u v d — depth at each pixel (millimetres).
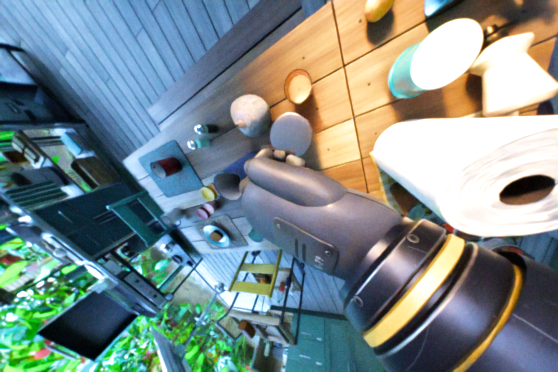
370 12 281
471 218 189
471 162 162
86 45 1298
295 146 311
